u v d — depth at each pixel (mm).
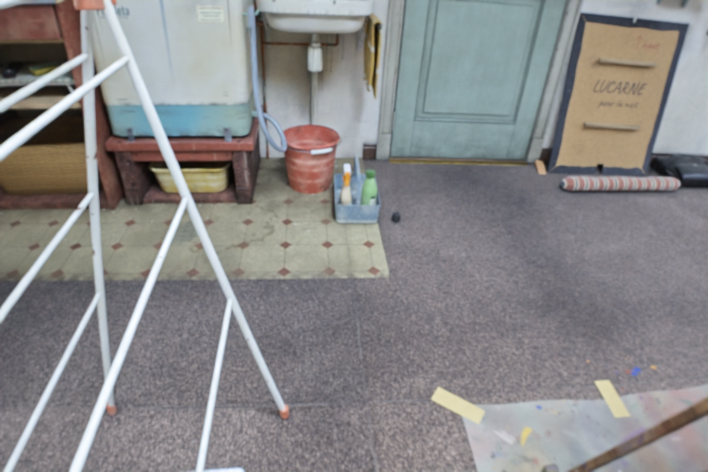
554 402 1212
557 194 2228
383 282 1603
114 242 1702
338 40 2017
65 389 1157
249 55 1780
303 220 1899
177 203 1959
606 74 2215
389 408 1180
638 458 1077
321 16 1677
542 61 2205
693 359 1359
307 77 2160
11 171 1809
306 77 2159
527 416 1173
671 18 2119
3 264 1554
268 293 1523
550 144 2484
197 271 1590
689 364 1341
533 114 2370
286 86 2176
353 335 1388
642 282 1675
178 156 1828
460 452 1083
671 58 2206
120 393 1162
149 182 2023
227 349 1313
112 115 1714
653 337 1434
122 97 1673
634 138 2385
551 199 2181
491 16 2065
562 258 1778
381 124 2313
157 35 1558
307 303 1494
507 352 1359
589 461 850
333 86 2197
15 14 1403
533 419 1166
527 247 1829
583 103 2272
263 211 1940
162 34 1558
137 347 1295
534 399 1220
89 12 590
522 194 2205
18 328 1318
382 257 1717
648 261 1792
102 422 1088
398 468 1043
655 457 1080
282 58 2096
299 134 2131
